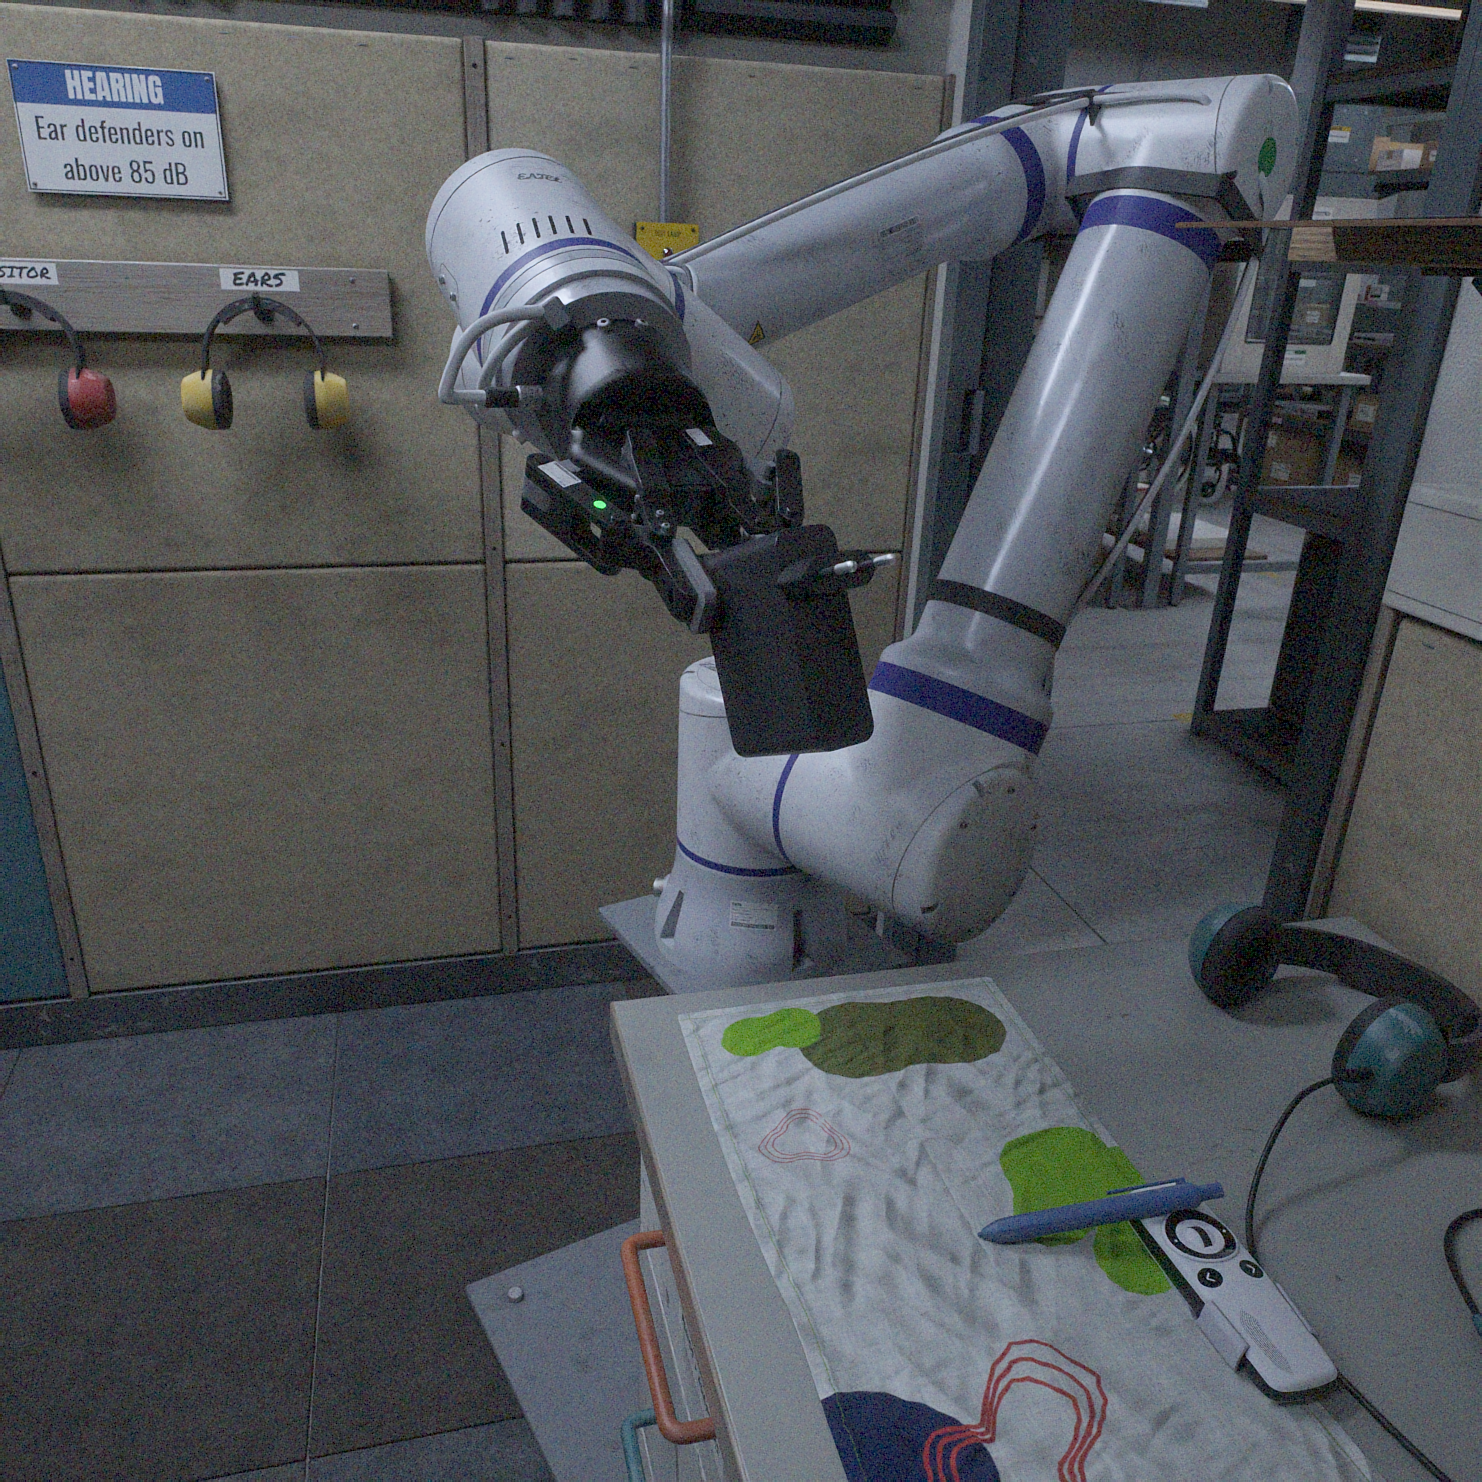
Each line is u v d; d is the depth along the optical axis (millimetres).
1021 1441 566
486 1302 1540
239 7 1574
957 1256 670
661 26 1650
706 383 698
